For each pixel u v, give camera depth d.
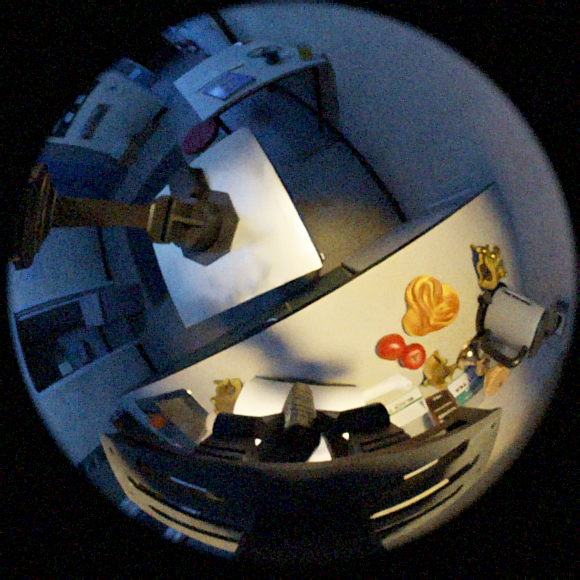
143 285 1.623
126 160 1.299
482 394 0.259
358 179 1.092
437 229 0.294
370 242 1.161
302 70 0.412
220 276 0.439
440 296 0.275
